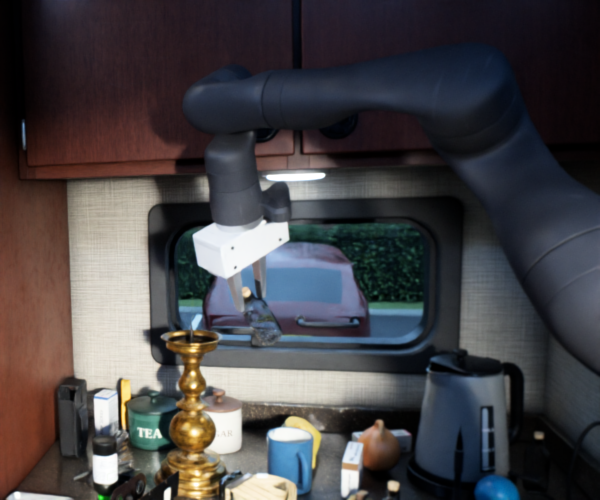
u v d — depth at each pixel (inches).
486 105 22.88
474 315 52.71
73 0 46.18
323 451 52.53
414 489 45.27
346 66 27.98
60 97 47.25
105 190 60.48
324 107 28.27
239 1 43.01
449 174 52.10
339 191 54.69
